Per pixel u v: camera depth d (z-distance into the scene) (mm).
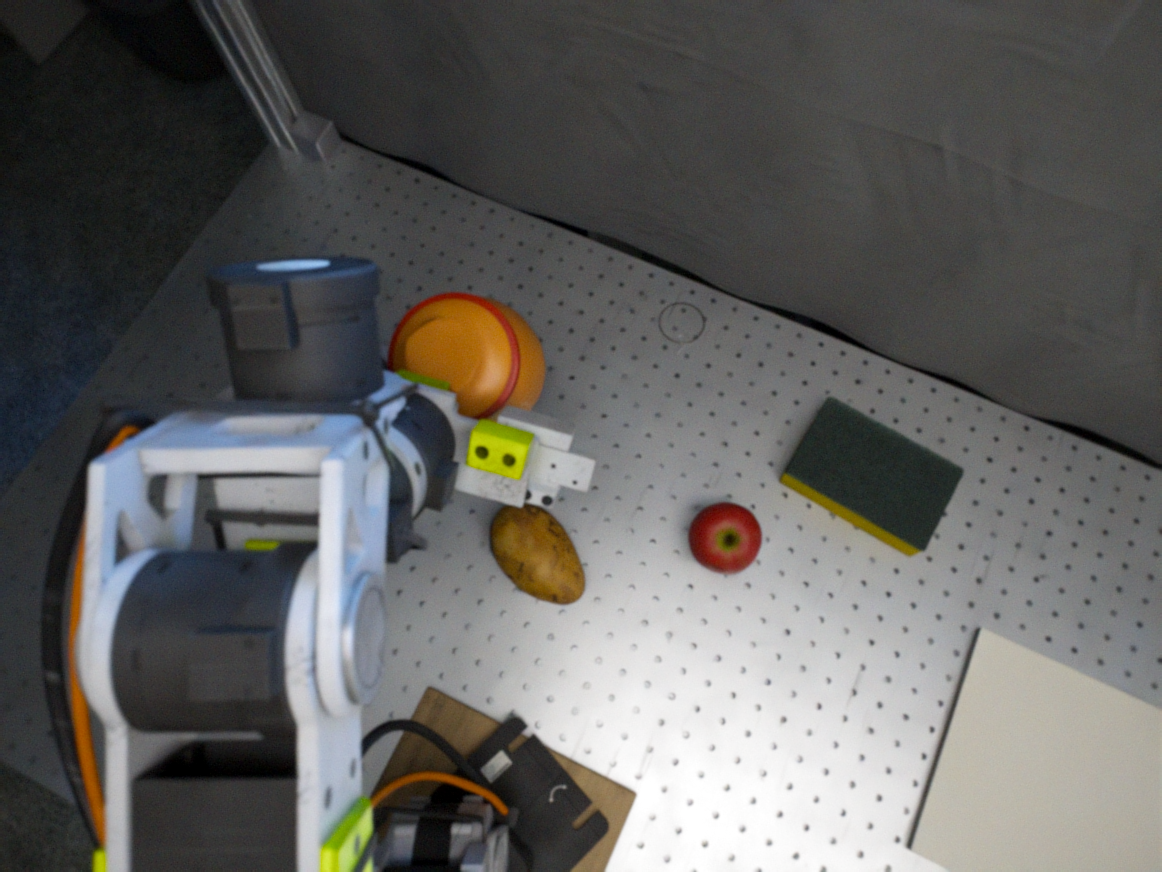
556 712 728
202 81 1902
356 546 256
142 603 230
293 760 267
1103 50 469
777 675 738
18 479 807
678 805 701
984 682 723
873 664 741
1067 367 730
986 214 618
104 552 234
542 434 435
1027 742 706
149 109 1874
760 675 738
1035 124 532
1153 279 598
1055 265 635
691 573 771
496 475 423
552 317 867
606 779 699
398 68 796
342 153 943
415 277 885
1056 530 783
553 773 691
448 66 747
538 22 649
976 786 694
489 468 400
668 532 785
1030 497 795
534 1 630
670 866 685
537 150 805
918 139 590
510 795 685
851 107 586
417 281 883
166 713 229
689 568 773
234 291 265
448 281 890
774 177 686
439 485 373
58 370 1644
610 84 683
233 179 1804
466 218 911
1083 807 687
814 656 744
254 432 285
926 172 615
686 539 782
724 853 688
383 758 716
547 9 632
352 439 253
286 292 270
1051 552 776
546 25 648
